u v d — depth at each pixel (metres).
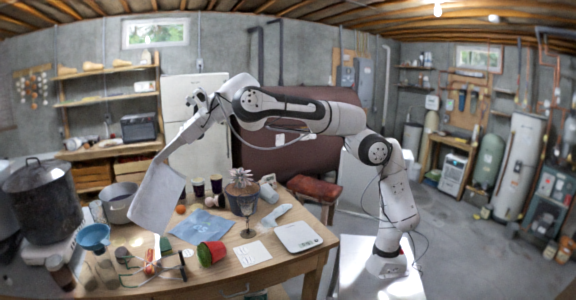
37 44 1.513
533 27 1.093
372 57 3.420
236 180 1.015
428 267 1.555
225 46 2.482
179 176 0.734
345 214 2.483
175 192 0.717
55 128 1.864
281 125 0.728
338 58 3.131
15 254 0.509
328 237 0.890
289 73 2.905
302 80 3.010
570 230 0.936
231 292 0.728
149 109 2.320
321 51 3.008
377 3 1.950
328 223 2.296
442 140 2.714
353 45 3.203
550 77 1.374
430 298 1.243
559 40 1.004
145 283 0.608
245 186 1.013
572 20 0.545
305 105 0.619
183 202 1.135
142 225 0.620
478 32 2.025
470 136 2.590
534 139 1.467
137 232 0.860
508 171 1.800
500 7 1.141
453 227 2.014
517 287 0.984
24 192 0.481
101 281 0.566
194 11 2.277
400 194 0.741
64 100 1.830
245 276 0.713
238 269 0.722
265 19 2.574
